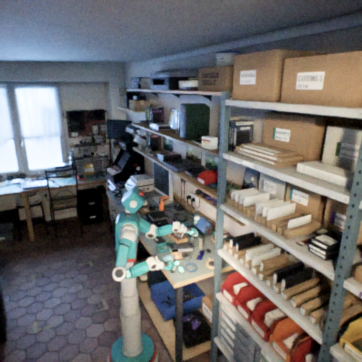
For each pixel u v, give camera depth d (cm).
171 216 268.7
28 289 313.3
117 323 268.9
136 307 208.9
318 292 136.6
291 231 129.9
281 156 133.2
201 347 224.3
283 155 133.6
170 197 294.3
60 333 257.7
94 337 253.9
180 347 203.3
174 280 185.4
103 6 115.0
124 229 179.6
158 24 148.0
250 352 166.1
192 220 268.5
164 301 270.4
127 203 180.3
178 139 232.4
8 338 252.4
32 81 410.0
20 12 125.0
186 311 257.0
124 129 428.9
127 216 189.0
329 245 113.9
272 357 145.3
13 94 402.2
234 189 195.0
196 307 261.5
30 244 402.2
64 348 243.0
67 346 244.9
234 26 152.2
